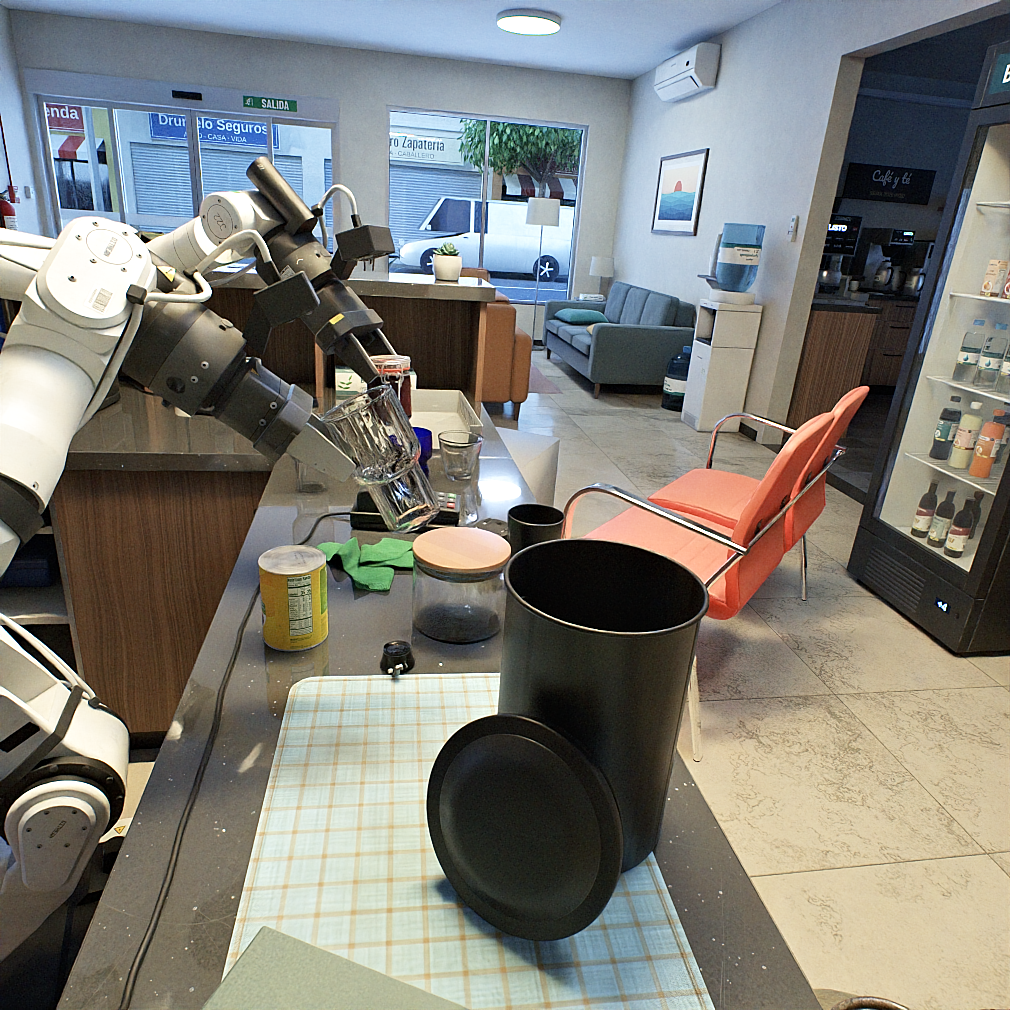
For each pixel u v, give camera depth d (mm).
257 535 1120
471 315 2132
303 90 6926
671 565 593
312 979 433
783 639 2491
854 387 5058
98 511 1486
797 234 4472
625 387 6359
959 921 1482
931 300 2546
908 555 2646
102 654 1606
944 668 2388
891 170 6629
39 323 520
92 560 1522
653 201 6787
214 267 974
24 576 1681
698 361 5050
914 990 1337
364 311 937
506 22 5426
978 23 4806
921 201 6785
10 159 6367
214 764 657
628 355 5702
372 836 589
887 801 1792
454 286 1909
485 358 4761
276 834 584
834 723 2071
